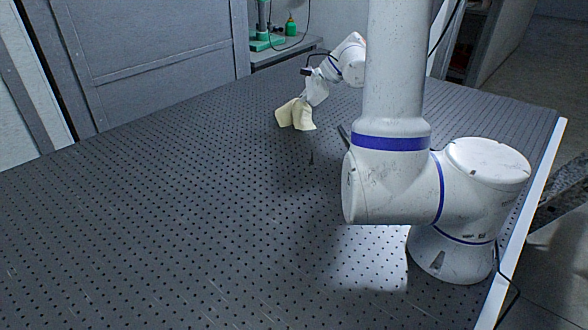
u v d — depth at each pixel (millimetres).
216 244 844
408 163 631
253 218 919
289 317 694
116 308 703
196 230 880
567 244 1792
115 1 1212
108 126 1361
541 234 1846
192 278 764
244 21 1708
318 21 2439
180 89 1567
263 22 2029
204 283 754
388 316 700
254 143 1220
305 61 1919
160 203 959
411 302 726
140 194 989
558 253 1742
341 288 750
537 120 1400
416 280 771
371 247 845
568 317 1461
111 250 823
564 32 5231
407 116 630
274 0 2603
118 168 1087
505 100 1554
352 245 849
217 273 776
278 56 2012
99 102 1297
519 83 3556
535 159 1171
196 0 1458
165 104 1536
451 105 1499
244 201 972
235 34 1686
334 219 921
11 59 1041
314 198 988
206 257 811
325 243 853
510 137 1287
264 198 984
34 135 1169
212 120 1351
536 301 1520
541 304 1509
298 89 1607
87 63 1219
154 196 983
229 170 1089
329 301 725
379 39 614
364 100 670
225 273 776
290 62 1901
